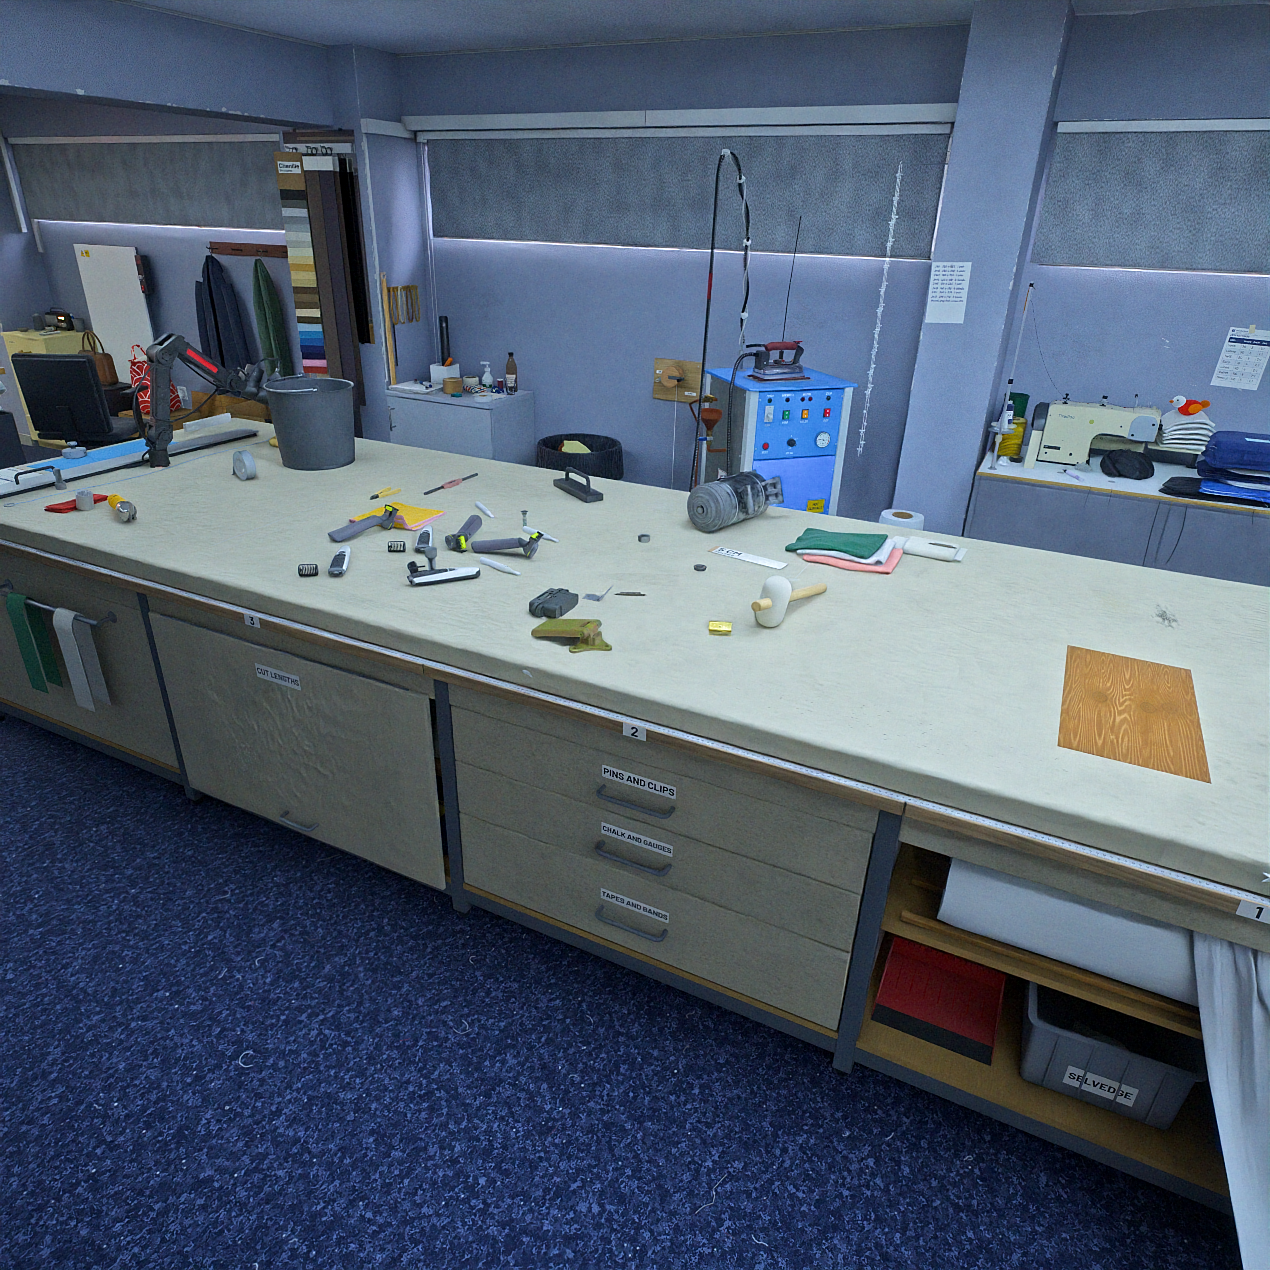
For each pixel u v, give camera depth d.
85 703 2.554
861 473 4.139
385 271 4.527
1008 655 1.856
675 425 4.474
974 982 1.946
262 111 3.879
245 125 4.858
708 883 1.818
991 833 1.423
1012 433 3.517
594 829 1.909
